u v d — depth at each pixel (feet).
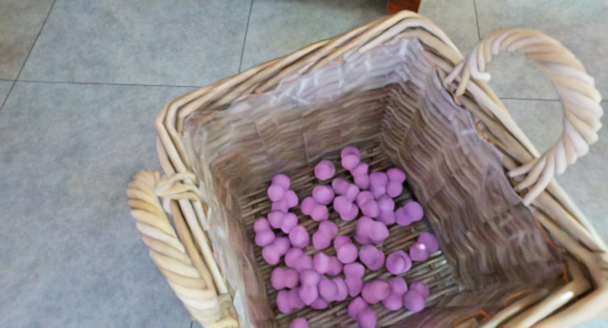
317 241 2.283
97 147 2.888
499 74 2.870
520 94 2.783
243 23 3.295
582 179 2.482
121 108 3.021
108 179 2.765
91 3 3.564
